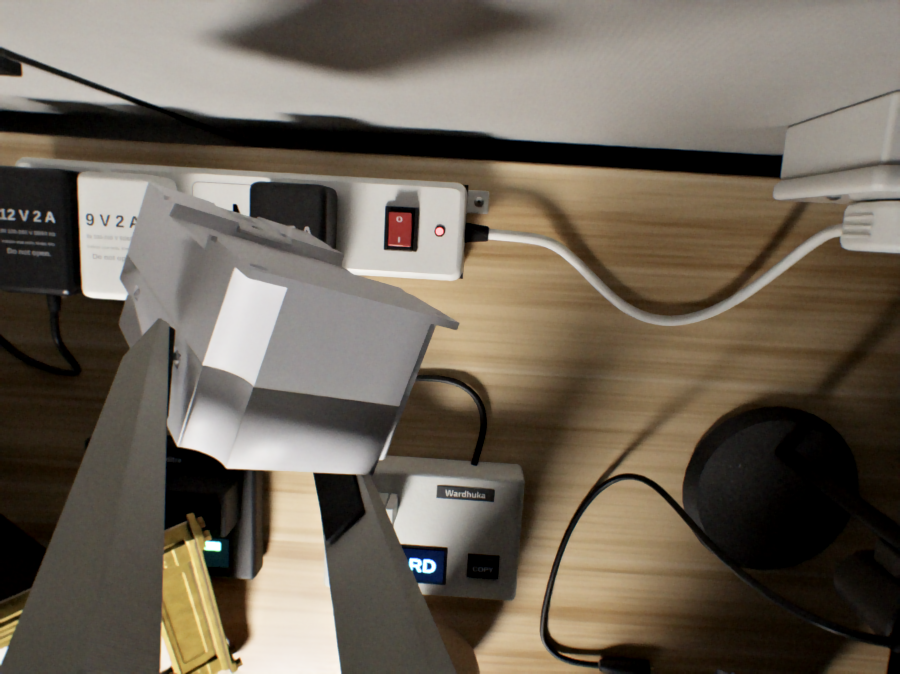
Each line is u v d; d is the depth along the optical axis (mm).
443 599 438
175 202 169
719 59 194
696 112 276
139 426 107
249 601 442
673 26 166
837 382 406
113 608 76
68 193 335
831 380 406
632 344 406
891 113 220
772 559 414
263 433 133
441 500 395
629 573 431
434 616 441
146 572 84
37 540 439
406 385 151
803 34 167
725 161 440
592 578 433
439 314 156
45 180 332
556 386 412
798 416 402
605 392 411
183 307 144
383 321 141
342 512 153
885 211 255
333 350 136
